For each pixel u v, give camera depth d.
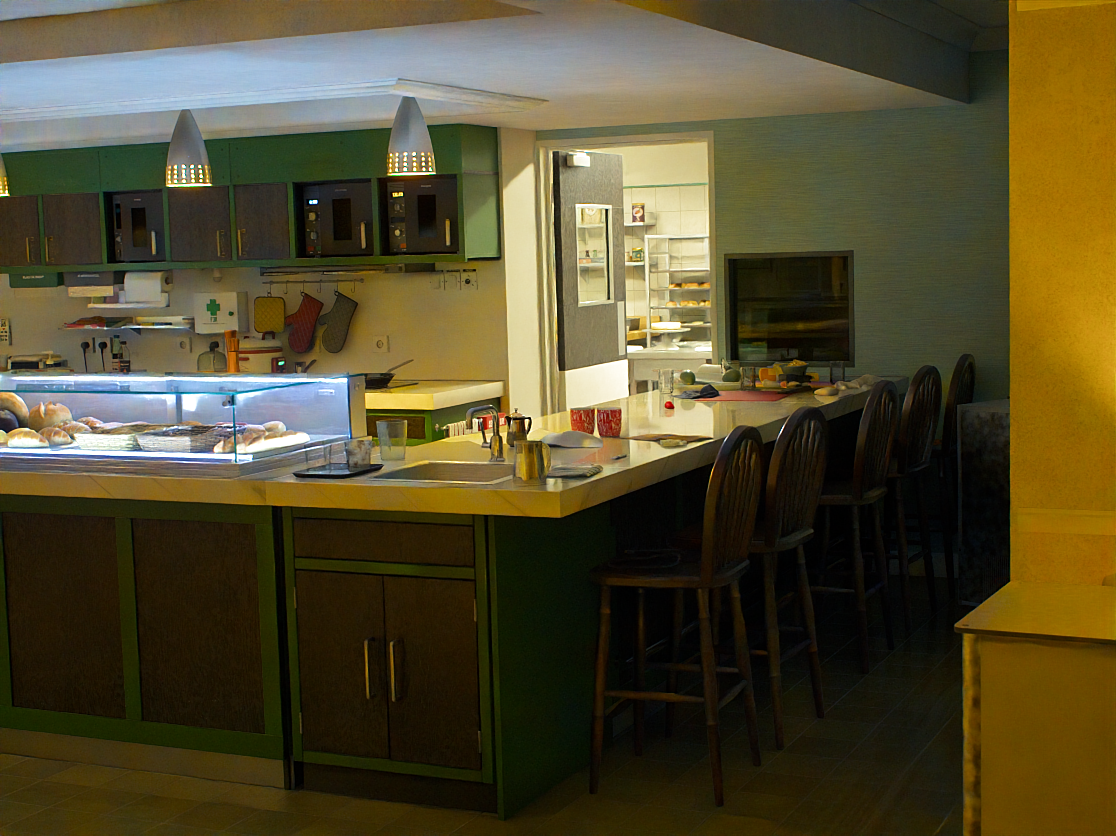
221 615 5.096
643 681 5.282
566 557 5.103
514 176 8.422
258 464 5.136
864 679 6.176
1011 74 3.998
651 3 4.331
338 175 8.261
